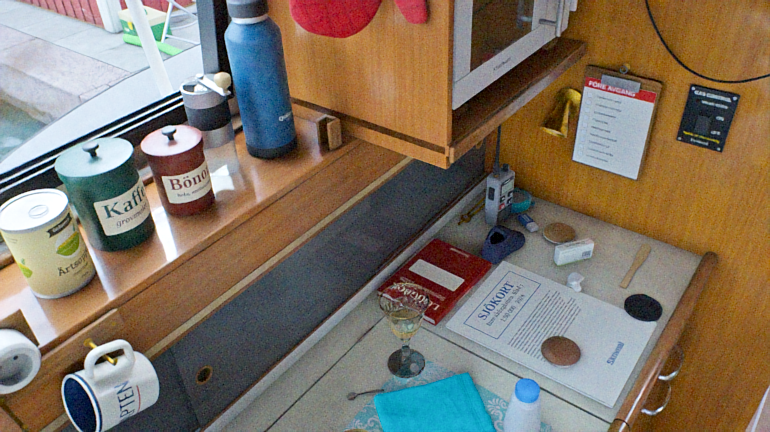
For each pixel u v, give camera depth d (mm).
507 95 1109
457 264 1366
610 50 1269
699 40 1154
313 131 1124
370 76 1002
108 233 852
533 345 1189
